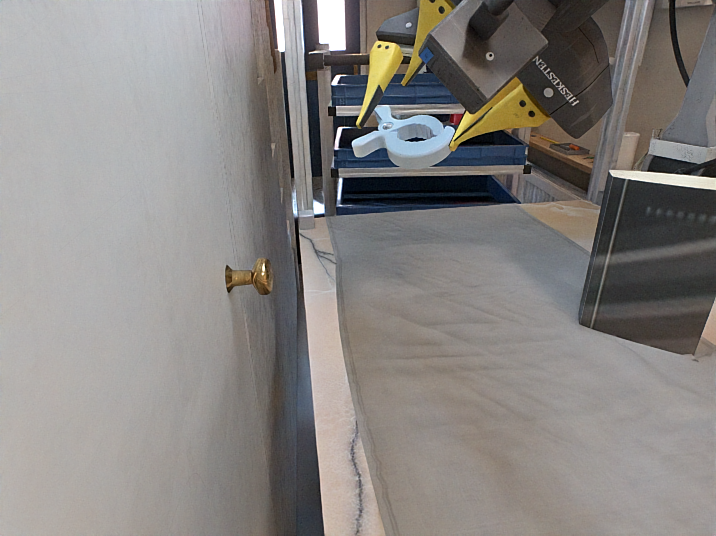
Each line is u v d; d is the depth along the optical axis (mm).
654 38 1354
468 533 316
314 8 3952
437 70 230
